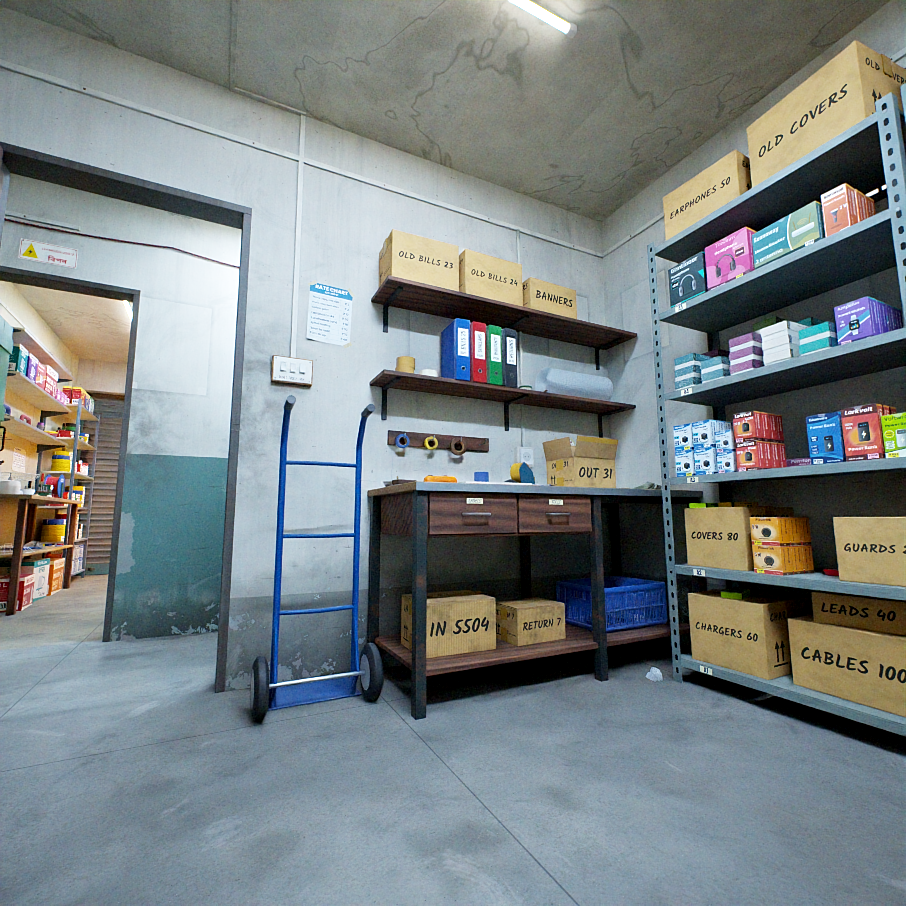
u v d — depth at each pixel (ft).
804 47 6.445
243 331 6.699
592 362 9.653
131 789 3.890
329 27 6.164
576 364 9.452
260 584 6.421
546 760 4.334
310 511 6.827
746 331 7.253
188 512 9.372
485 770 4.165
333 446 7.087
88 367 18.908
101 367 19.101
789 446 6.616
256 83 6.954
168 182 6.507
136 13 5.986
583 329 8.748
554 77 6.873
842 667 4.922
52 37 6.099
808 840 3.252
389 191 8.029
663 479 6.760
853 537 4.832
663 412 6.824
